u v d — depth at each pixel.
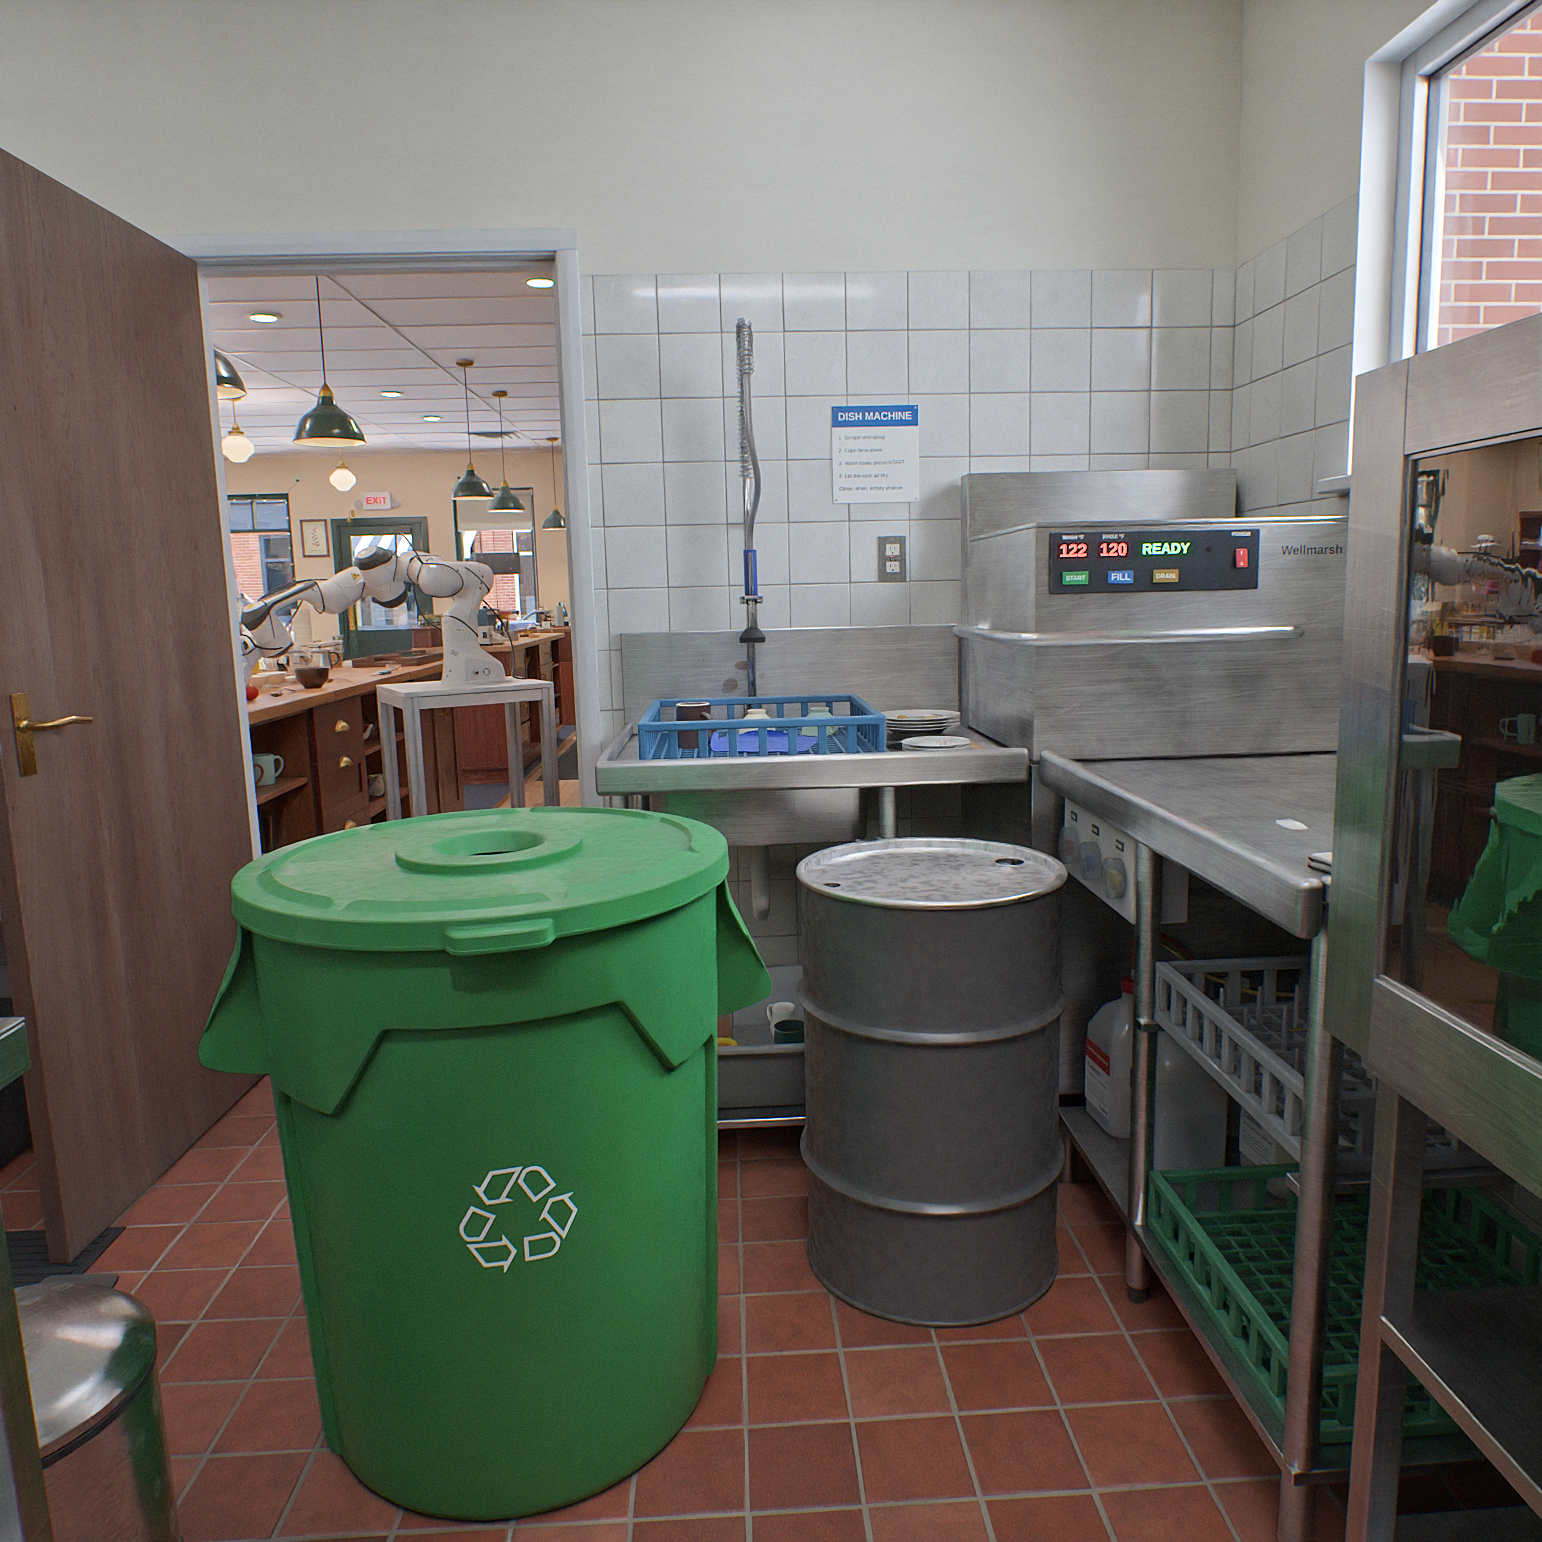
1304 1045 1.671
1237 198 2.747
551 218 2.675
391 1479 1.484
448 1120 1.358
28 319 2.019
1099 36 2.674
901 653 2.854
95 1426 1.072
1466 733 1.073
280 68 2.594
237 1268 2.057
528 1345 1.428
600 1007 1.401
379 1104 1.365
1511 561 1.049
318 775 3.794
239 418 9.561
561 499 12.410
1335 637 2.215
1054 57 2.676
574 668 2.883
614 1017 1.417
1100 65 2.684
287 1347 1.834
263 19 2.576
